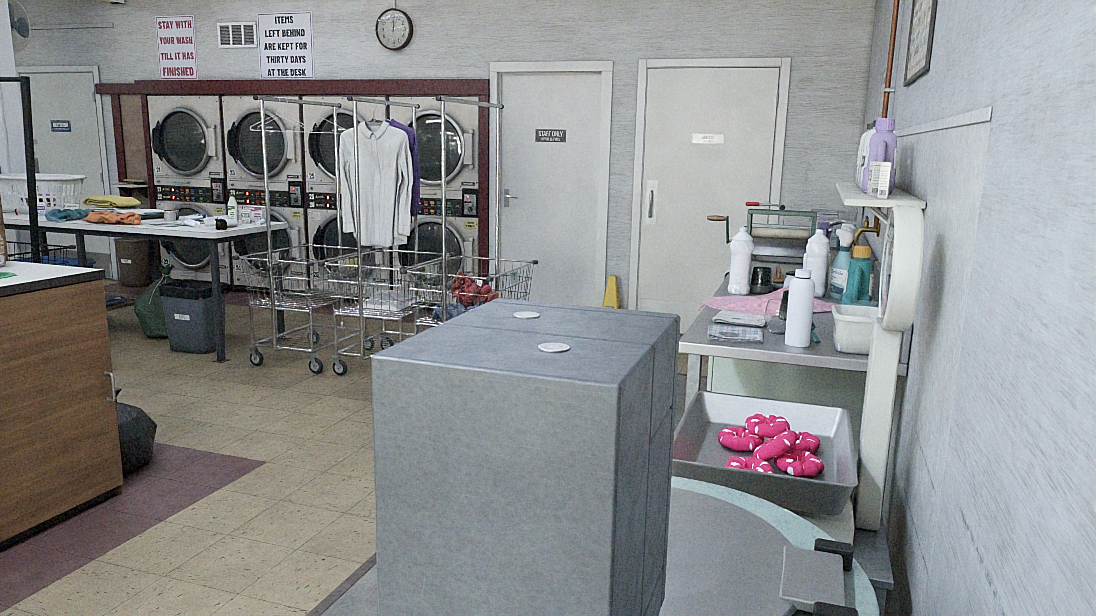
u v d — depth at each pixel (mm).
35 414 2799
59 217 5368
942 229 1739
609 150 6058
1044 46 1047
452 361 559
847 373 2762
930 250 1887
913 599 1678
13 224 5507
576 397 525
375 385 575
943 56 1965
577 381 524
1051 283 924
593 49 5963
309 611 2447
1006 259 1146
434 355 573
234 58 6989
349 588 2578
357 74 6634
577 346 608
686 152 5879
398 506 589
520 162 6404
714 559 1119
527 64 6134
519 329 659
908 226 1630
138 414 3445
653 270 6132
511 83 6300
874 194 2204
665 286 6126
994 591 1048
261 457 3617
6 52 6167
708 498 1344
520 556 563
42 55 7679
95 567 2668
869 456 1803
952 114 1746
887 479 2318
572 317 710
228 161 7196
